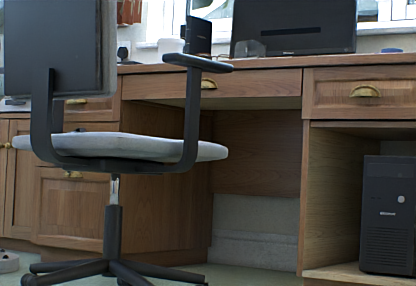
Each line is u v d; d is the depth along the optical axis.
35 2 2.052
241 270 3.141
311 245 2.477
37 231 3.021
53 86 2.011
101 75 1.923
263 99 2.666
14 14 2.115
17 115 3.376
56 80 2.002
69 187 2.946
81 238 2.901
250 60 2.521
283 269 3.199
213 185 3.328
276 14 3.061
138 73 2.792
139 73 2.791
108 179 2.840
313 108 2.414
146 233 2.976
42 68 2.039
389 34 3.010
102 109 2.883
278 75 2.486
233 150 3.284
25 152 3.355
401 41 2.995
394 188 2.336
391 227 2.334
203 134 3.292
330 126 2.406
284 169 3.150
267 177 3.190
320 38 2.945
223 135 3.314
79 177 2.913
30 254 3.321
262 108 2.992
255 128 3.232
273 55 3.048
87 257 2.941
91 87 1.913
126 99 2.816
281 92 2.477
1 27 2.678
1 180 3.417
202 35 3.009
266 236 3.261
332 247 2.617
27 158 3.347
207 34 3.034
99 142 1.957
